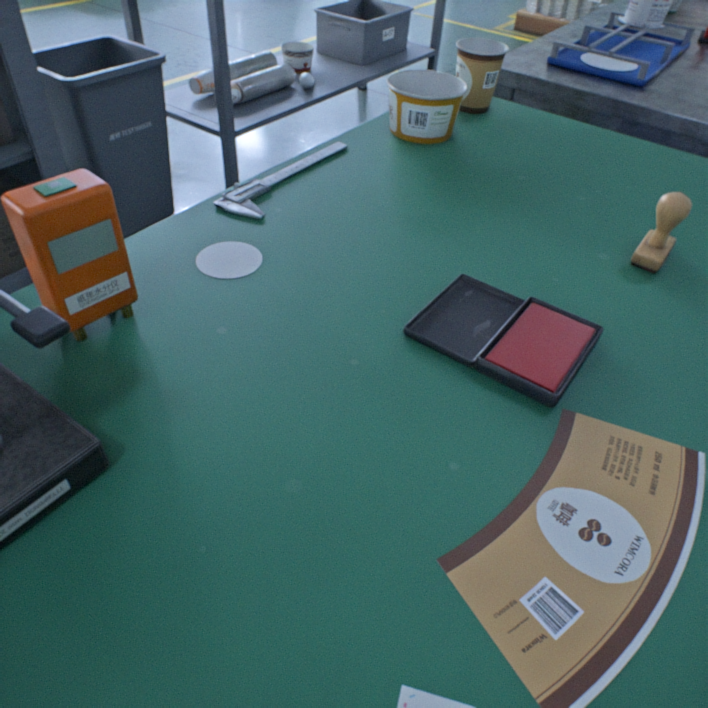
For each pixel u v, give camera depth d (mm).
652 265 613
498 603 347
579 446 439
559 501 402
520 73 1091
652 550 379
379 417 449
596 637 336
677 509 403
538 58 1165
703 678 324
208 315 526
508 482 412
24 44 1396
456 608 344
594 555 374
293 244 619
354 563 361
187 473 402
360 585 351
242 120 2102
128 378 463
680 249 659
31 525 364
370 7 2860
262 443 424
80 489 387
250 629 328
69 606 332
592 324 526
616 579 363
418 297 564
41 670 307
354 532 376
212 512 381
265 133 2756
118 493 387
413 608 343
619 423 459
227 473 403
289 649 322
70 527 367
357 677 313
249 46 3721
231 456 414
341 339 512
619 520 394
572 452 435
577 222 690
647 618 346
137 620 328
